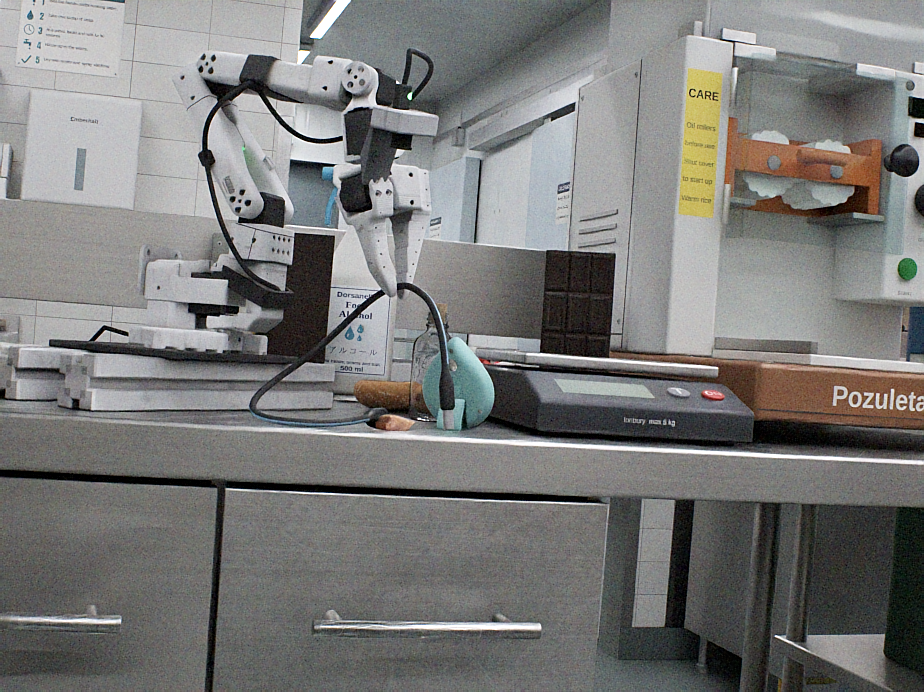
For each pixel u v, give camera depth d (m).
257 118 3.419
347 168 1.433
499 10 6.392
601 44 5.996
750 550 3.365
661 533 3.778
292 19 3.440
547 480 0.938
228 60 0.981
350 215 0.960
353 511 0.905
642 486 0.959
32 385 0.937
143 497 0.864
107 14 3.298
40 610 0.845
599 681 3.481
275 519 0.890
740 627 3.383
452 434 0.943
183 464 0.863
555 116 6.411
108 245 1.527
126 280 1.533
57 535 0.848
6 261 1.493
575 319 1.301
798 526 1.766
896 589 1.672
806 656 1.707
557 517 0.949
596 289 1.297
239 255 0.972
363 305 0.982
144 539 0.864
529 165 6.916
